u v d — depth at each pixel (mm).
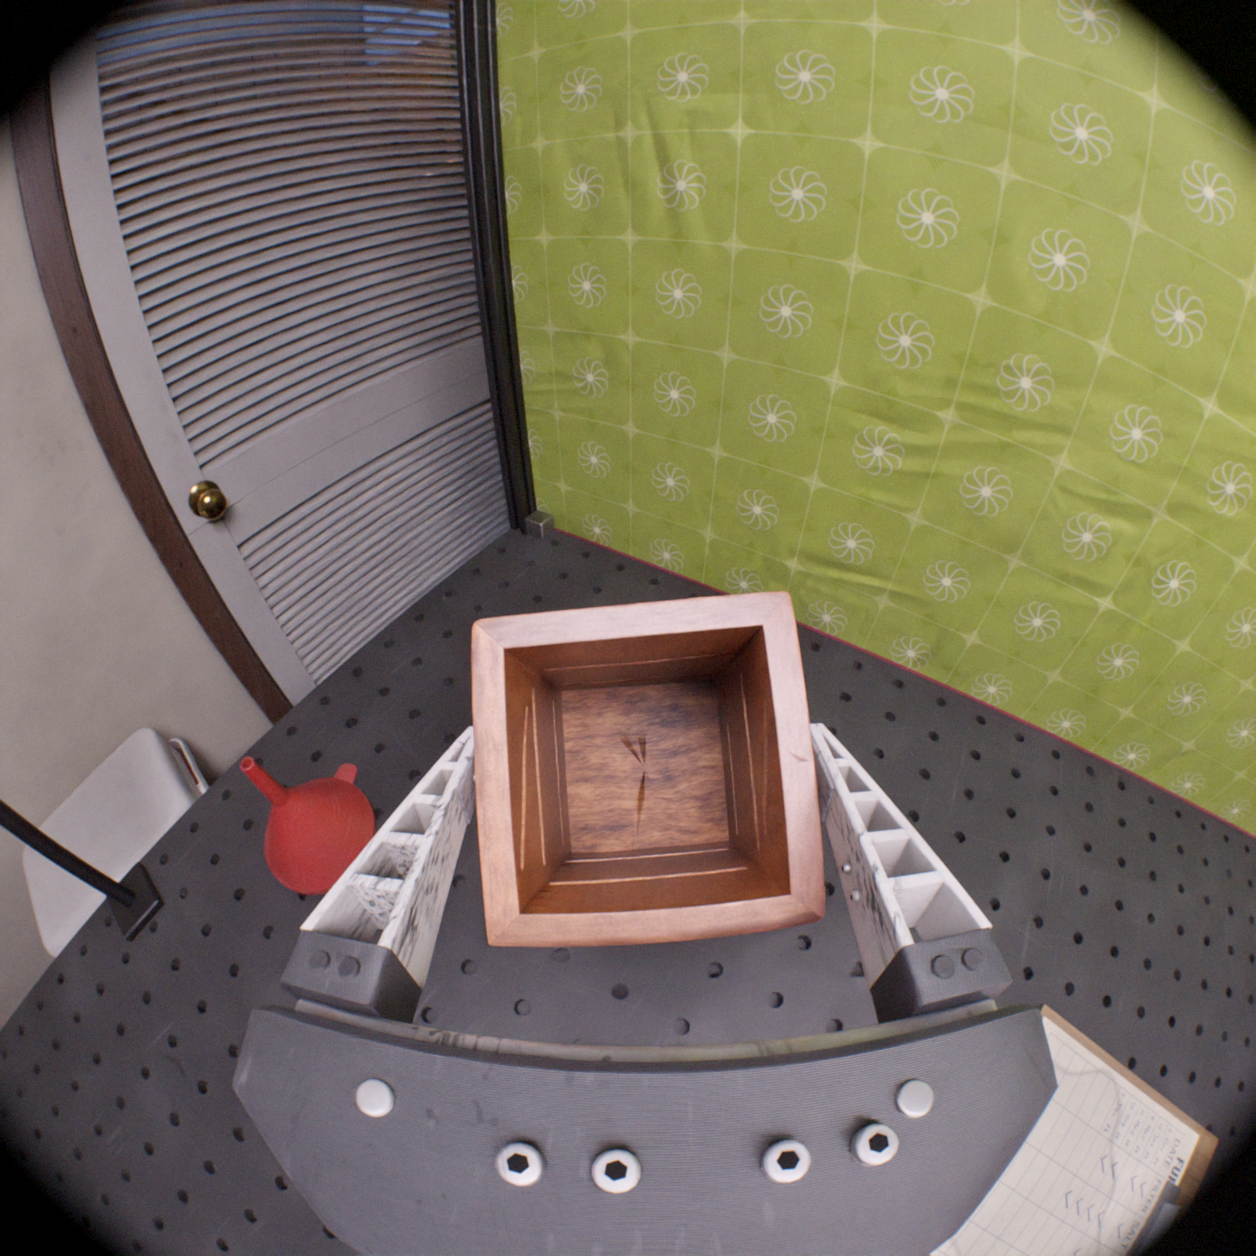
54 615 520
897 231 285
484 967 337
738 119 280
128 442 545
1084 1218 123
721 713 214
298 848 354
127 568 624
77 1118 157
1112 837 367
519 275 482
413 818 114
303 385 800
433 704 511
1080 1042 240
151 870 354
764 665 135
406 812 111
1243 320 151
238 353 666
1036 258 237
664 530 612
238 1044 263
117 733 674
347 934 89
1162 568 298
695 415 492
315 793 381
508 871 121
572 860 194
